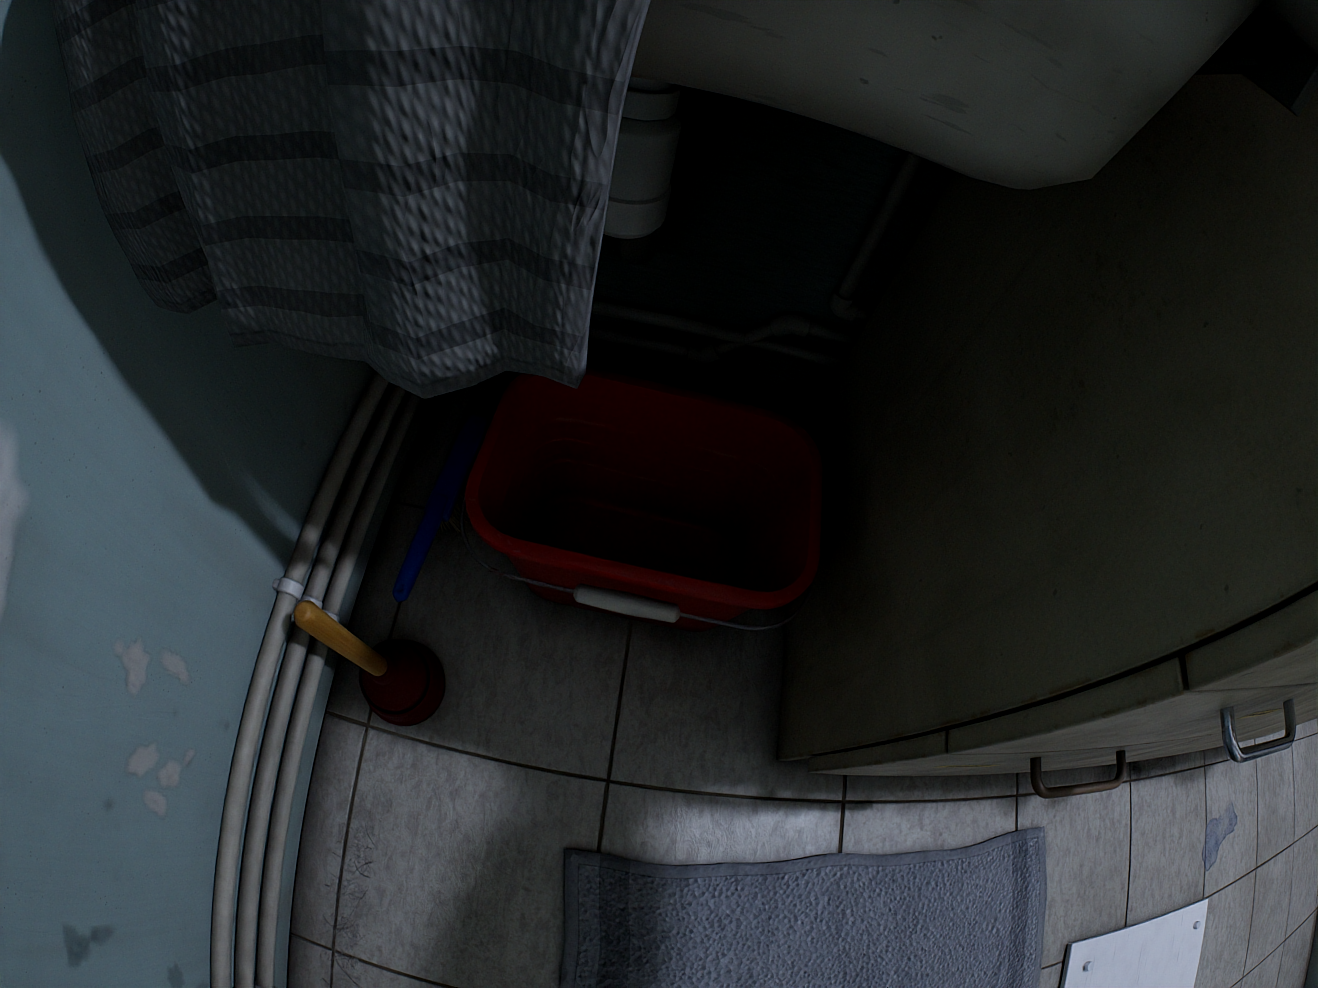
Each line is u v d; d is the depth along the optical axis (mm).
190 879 265
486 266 155
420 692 564
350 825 509
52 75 73
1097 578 243
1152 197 211
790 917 553
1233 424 166
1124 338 241
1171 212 198
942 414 441
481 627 665
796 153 547
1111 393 250
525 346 186
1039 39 104
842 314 703
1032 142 137
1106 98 113
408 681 549
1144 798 703
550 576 578
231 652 371
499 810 565
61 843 133
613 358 879
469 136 114
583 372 199
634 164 341
